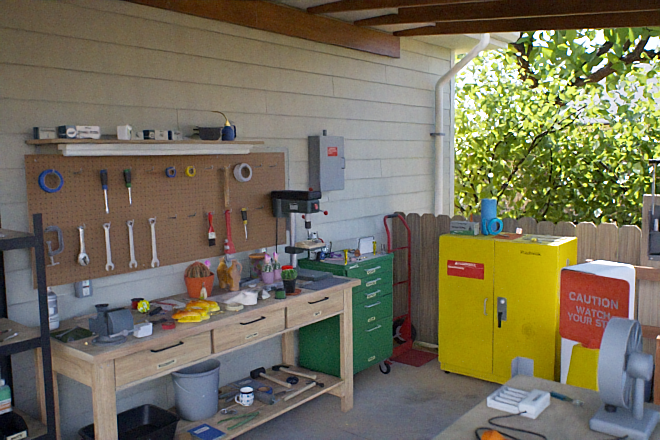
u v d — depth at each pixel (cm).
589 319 209.2
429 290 527.6
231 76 387.8
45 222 292.8
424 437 362.6
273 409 352.2
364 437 364.2
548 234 456.2
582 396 127.7
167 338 277.6
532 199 683.2
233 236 388.9
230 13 376.0
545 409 121.5
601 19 417.0
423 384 445.8
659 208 401.9
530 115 668.2
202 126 371.7
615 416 112.5
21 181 288.8
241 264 367.6
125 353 260.7
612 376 106.3
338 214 483.4
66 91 303.3
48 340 254.1
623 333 108.0
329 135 468.6
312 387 384.6
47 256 294.5
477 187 656.9
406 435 365.5
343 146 464.9
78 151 286.0
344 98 482.4
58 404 299.6
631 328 117.4
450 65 615.2
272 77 417.1
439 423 381.0
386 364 464.8
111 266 316.6
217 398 348.2
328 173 452.4
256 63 403.7
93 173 310.9
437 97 584.0
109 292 328.8
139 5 333.0
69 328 290.3
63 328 290.5
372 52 497.4
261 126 411.3
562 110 629.9
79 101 308.6
